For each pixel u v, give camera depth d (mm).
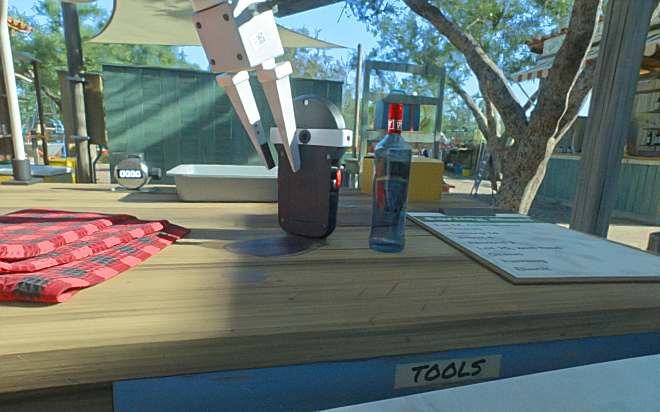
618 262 394
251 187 670
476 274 353
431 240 471
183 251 383
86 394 256
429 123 32395
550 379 203
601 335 298
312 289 301
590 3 2726
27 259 294
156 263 349
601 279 343
